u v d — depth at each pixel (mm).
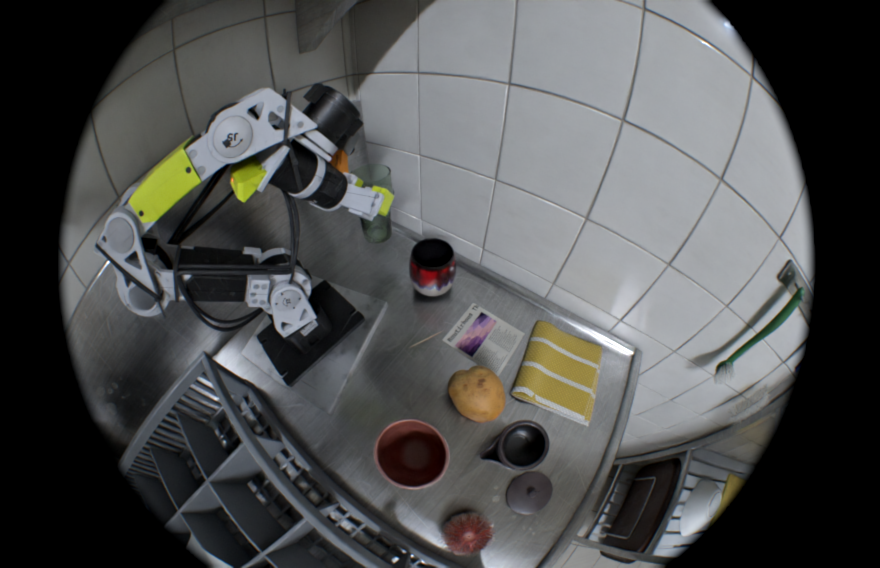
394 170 502
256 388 328
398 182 519
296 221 284
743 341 184
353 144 298
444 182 446
